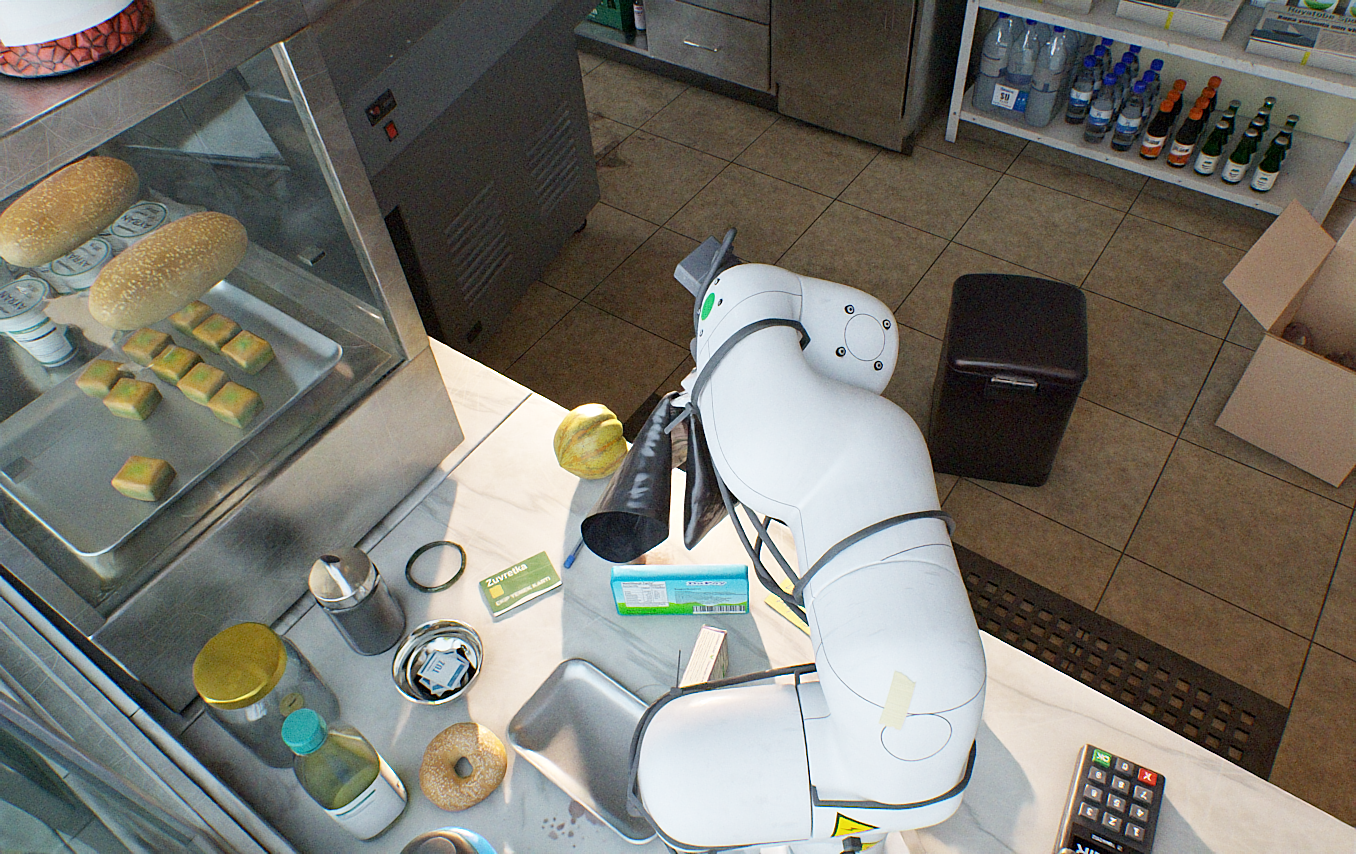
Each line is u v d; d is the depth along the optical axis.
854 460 0.484
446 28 1.873
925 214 2.950
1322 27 2.489
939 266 2.791
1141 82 2.752
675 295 2.784
